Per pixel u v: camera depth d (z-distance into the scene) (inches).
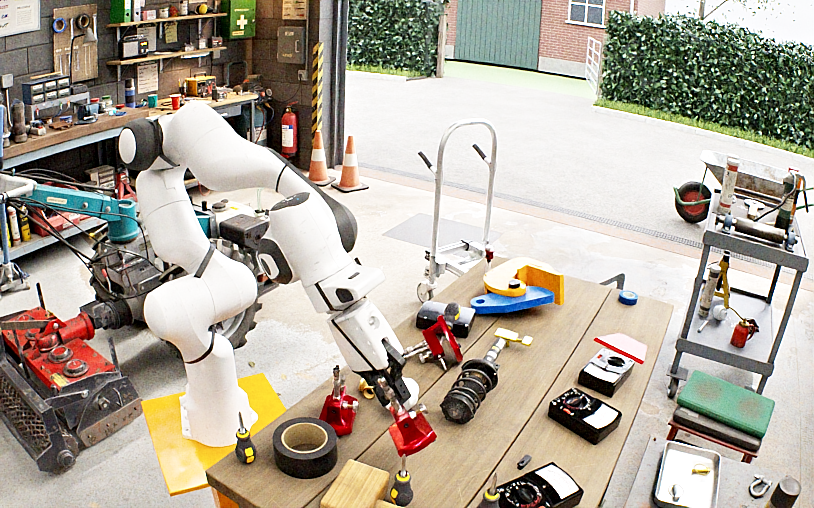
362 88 412.41
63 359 79.63
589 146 281.88
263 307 122.87
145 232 96.68
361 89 407.74
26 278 119.98
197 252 44.50
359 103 353.67
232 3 190.53
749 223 84.34
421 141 267.14
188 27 183.67
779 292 139.30
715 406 65.63
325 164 202.04
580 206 194.87
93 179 158.22
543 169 235.13
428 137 275.40
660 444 57.52
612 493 76.95
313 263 34.75
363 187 197.71
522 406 46.74
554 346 55.33
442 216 178.29
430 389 48.55
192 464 45.56
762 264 156.79
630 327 58.93
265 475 38.00
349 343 36.50
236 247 99.45
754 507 47.21
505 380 50.07
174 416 51.04
